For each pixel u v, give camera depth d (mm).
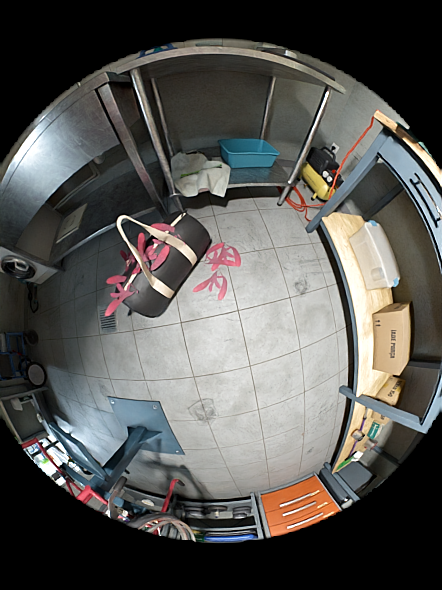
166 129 464
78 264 786
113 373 644
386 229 467
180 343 686
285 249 775
